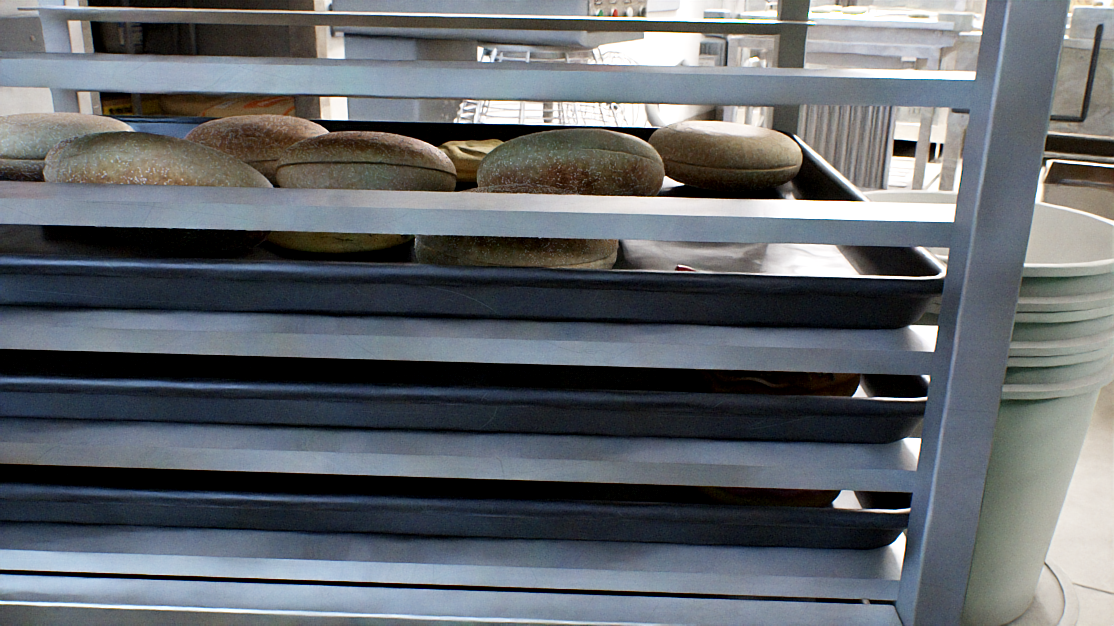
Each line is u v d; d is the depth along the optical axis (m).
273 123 0.770
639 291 0.483
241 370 0.588
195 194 0.476
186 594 0.513
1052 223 1.159
